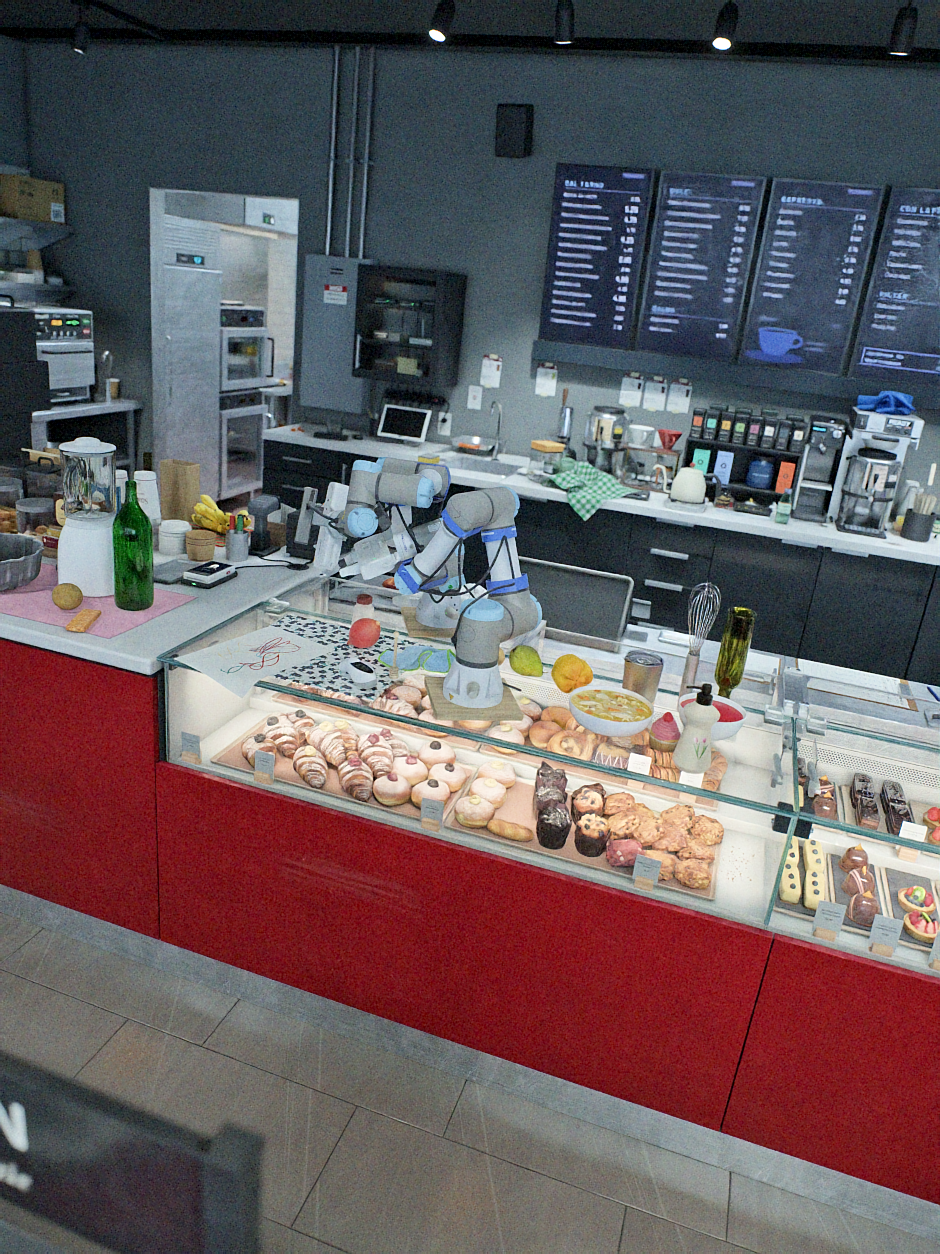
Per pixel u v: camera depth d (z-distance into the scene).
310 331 4.767
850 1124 1.756
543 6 3.441
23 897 2.356
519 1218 1.746
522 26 3.722
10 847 2.306
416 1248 1.669
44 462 2.851
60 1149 0.627
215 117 4.690
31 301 5.335
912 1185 1.754
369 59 4.357
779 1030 1.743
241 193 4.771
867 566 3.628
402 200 4.513
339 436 4.593
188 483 2.979
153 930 2.227
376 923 1.988
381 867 1.935
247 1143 0.580
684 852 1.904
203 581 2.441
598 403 4.509
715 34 2.880
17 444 2.862
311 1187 1.764
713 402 4.333
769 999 1.730
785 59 3.769
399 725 2.299
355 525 1.869
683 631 3.956
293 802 1.961
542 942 1.860
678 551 3.856
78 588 2.189
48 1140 0.629
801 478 3.865
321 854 1.978
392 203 4.534
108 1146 0.607
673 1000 1.800
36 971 2.221
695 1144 1.897
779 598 3.779
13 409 2.818
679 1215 1.785
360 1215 1.719
